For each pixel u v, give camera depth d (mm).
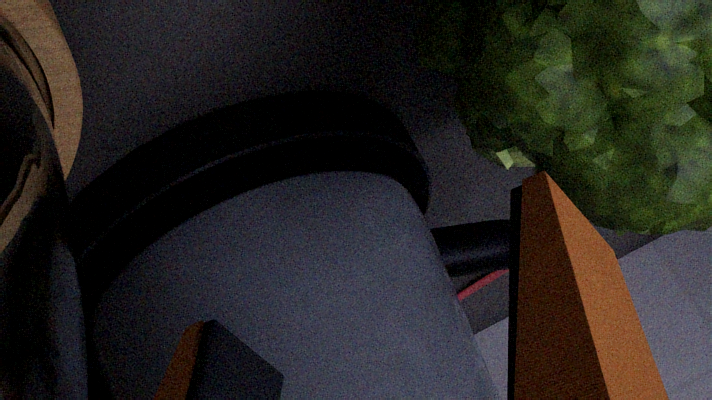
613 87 349
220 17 424
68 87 382
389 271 460
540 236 125
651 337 765
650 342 764
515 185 636
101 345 480
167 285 453
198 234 455
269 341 435
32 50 365
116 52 415
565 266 119
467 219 644
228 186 461
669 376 752
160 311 453
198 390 149
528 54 352
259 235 451
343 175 478
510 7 361
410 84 512
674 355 757
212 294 445
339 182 474
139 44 417
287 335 435
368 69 490
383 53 485
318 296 442
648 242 792
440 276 486
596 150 361
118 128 449
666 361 757
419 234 491
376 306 447
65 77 377
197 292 447
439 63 390
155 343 453
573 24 351
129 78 429
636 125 358
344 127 478
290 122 468
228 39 435
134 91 436
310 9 442
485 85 362
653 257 789
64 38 367
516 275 124
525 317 118
